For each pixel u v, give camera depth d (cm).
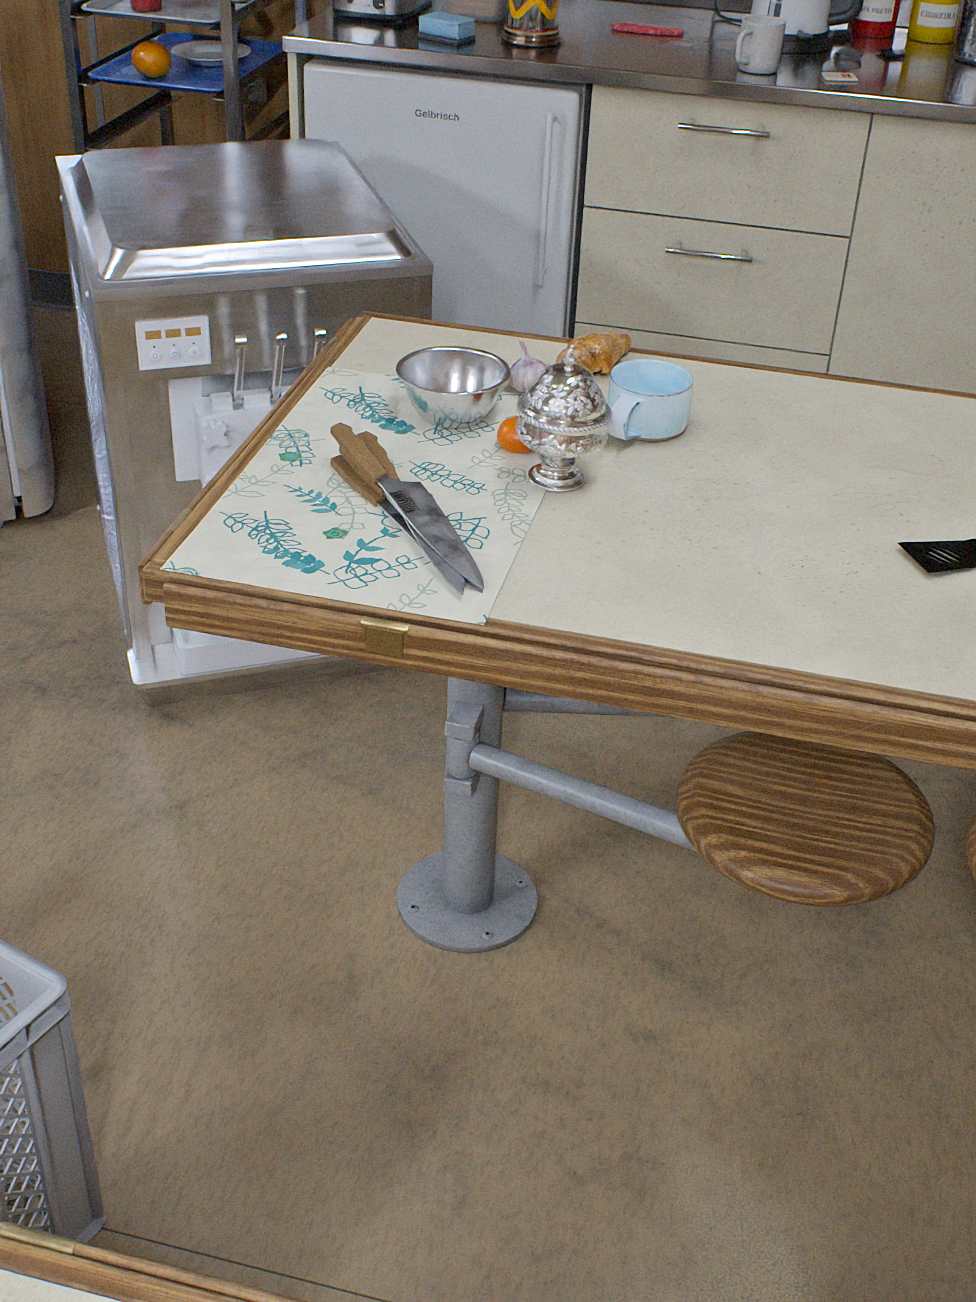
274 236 237.4
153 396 242.2
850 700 147.7
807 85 277.1
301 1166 189.1
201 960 216.8
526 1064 203.6
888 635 156.1
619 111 288.2
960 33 292.4
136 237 234.8
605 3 327.4
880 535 172.9
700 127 281.9
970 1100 201.4
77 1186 175.8
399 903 226.0
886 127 278.0
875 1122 197.8
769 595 161.5
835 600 161.2
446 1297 175.3
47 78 374.4
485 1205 185.5
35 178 389.8
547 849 238.7
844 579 164.8
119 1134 192.0
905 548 168.9
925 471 186.3
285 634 159.3
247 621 159.6
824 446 190.8
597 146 292.8
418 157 302.2
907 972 219.9
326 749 257.3
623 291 307.2
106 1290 93.2
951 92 276.7
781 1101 200.1
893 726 146.9
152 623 265.1
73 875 230.1
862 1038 209.4
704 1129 195.9
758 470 184.9
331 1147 191.6
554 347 213.0
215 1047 204.0
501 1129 194.8
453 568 161.5
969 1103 200.9
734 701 149.9
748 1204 187.0
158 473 249.8
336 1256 179.1
